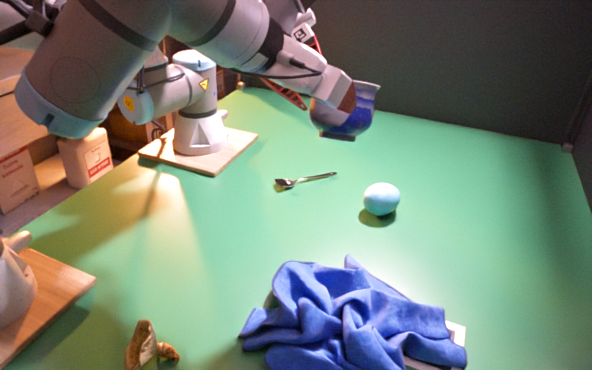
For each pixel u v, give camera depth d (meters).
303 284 0.583
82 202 0.781
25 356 0.503
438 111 1.131
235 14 0.298
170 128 2.032
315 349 0.517
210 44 0.307
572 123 0.990
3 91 1.141
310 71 0.352
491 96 1.057
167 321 0.555
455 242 0.709
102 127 2.417
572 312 0.583
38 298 0.566
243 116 1.141
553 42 0.946
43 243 0.680
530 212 0.789
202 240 0.698
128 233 0.708
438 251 0.689
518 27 0.961
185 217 0.751
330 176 0.884
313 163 0.929
